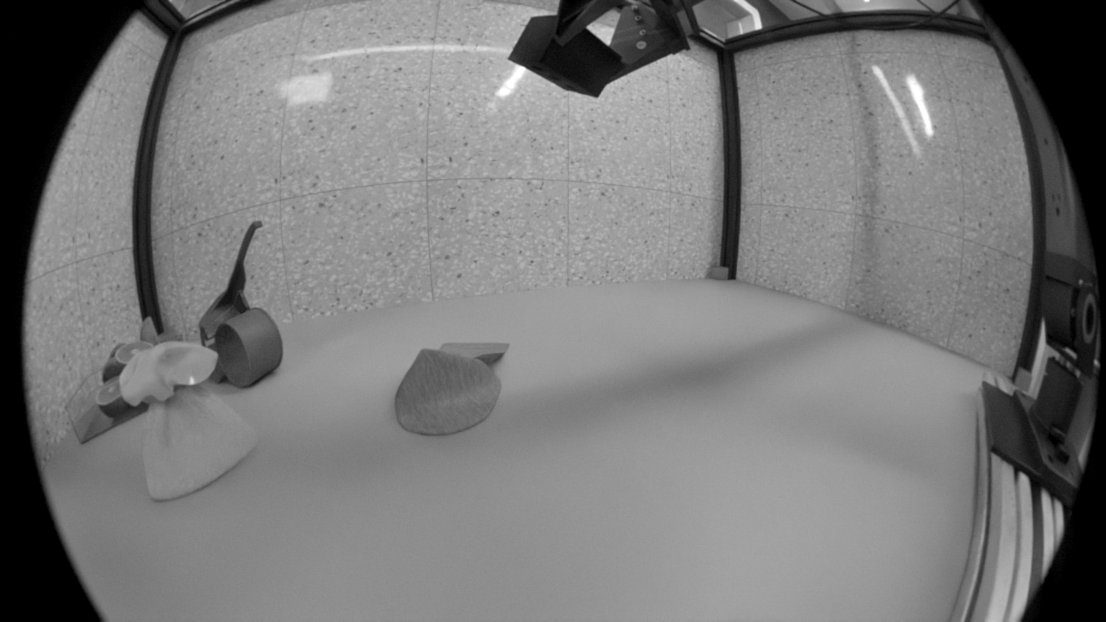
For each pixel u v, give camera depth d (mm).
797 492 155
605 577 122
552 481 184
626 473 189
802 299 698
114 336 196
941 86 195
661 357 359
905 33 195
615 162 690
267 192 412
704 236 868
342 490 160
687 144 753
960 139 217
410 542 134
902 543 92
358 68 405
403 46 424
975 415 164
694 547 133
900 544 93
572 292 681
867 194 495
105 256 152
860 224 533
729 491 167
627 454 206
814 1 728
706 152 786
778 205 733
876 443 180
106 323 171
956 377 254
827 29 377
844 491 146
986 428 121
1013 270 178
